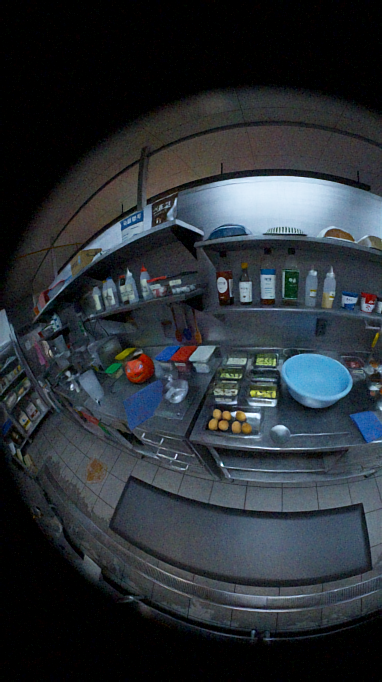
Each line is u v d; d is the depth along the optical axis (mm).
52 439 829
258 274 787
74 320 956
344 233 441
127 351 1018
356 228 572
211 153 502
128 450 1057
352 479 1010
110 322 982
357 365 956
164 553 480
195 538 645
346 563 440
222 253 595
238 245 578
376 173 505
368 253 480
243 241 504
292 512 851
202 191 504
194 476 1081
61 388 718
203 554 551
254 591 341
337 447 525
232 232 473
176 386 781
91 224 720
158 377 914
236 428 572
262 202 553
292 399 759
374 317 609
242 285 651
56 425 1045
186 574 385
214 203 554
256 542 667
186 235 580
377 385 758
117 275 756
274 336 999
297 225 616
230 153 540
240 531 734
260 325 963
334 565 451
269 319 936
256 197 537
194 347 1019
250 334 1003
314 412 682
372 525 635
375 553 431
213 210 579
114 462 1004
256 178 466
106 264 575
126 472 962
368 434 541
